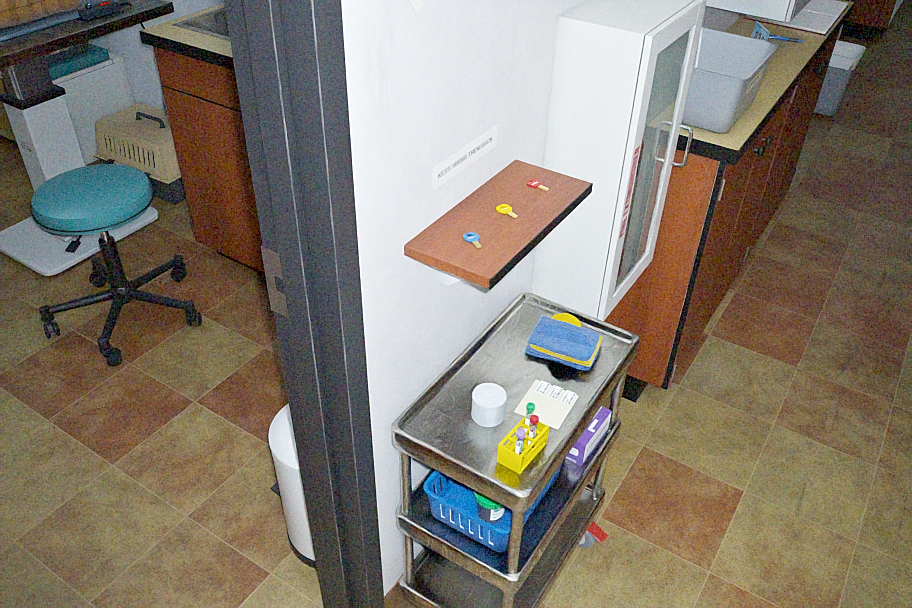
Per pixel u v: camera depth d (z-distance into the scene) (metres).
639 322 2.199
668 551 1.952
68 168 2.846
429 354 1.428
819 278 2.930
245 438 2.217
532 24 1.310
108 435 2.210
